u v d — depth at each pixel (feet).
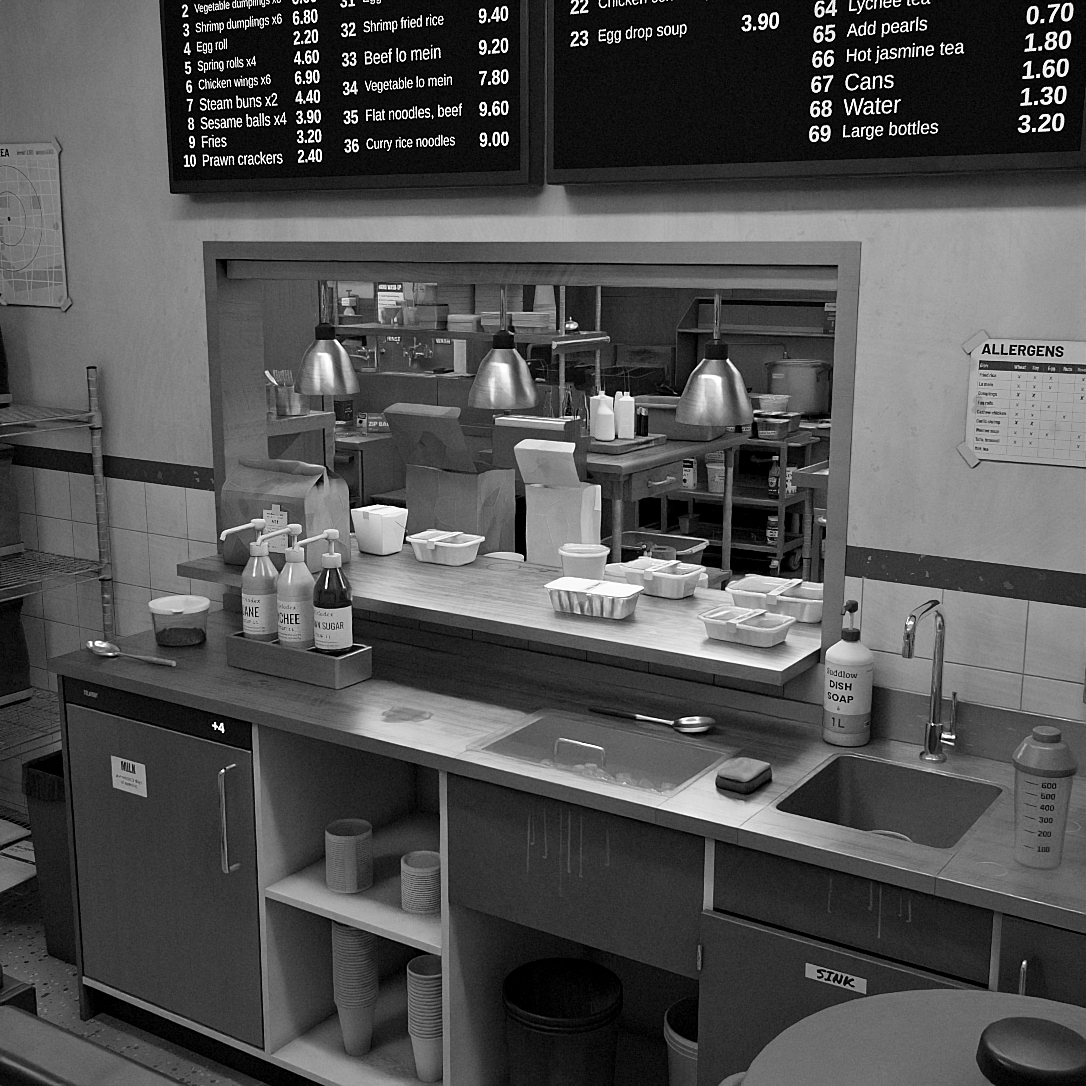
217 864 9.849
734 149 8.447
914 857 7.045
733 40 8.335
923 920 6.987
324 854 10.117
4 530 12.532
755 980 7.511
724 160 8.494
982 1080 1.858
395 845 10.315
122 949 10.611
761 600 9.623
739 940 7.523
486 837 8.454
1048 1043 1.781
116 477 12.353
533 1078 8.806
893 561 8.568
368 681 9.861
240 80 10.493
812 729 8.904
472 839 8.518
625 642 9.047
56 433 12.695
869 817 8.464
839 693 8.533
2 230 12.589
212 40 10.576
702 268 9.018
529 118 9.208
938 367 8.214
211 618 11.523
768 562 27.116
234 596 11.727
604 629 9.343
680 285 9.124
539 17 9.169
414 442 12.664
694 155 8.596
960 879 6.803
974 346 8.069
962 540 8.312
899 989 7.056
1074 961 6.541
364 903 9.407
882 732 8.748
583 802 7.921
